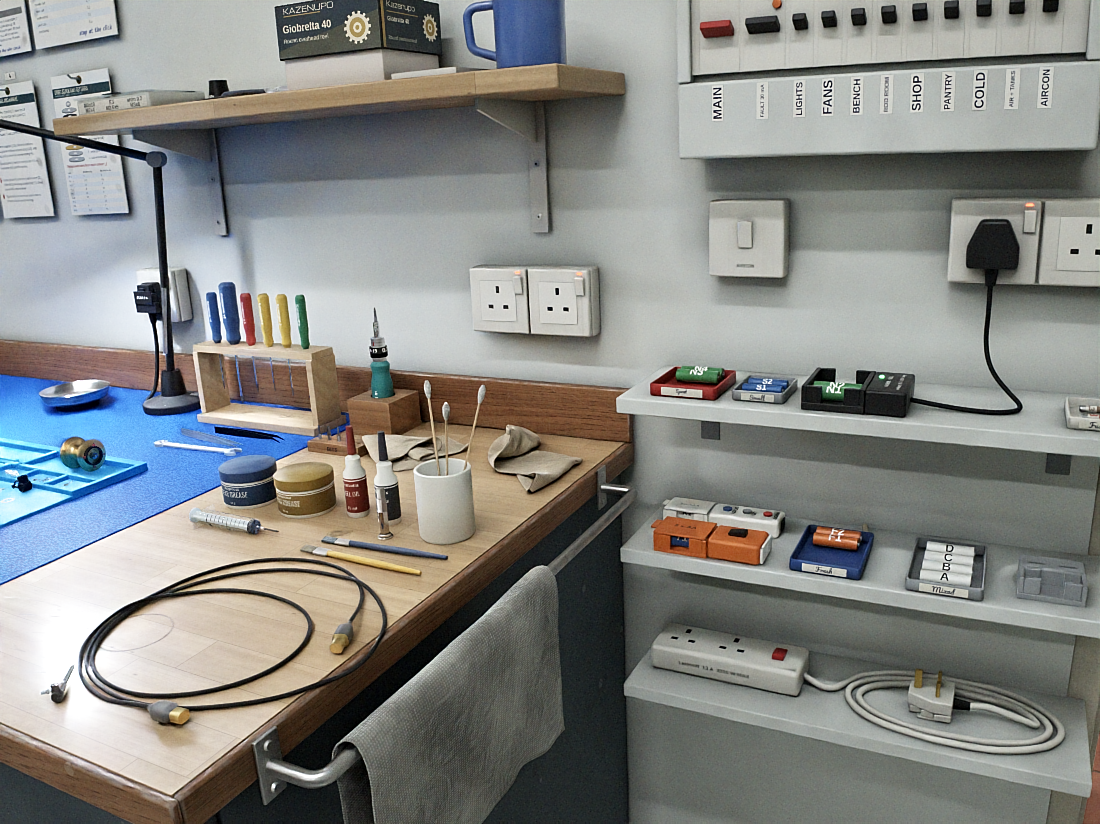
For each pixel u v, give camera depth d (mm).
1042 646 1013
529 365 1220
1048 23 788
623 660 1265
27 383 1651
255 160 1338
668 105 1042
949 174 929
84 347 1605
